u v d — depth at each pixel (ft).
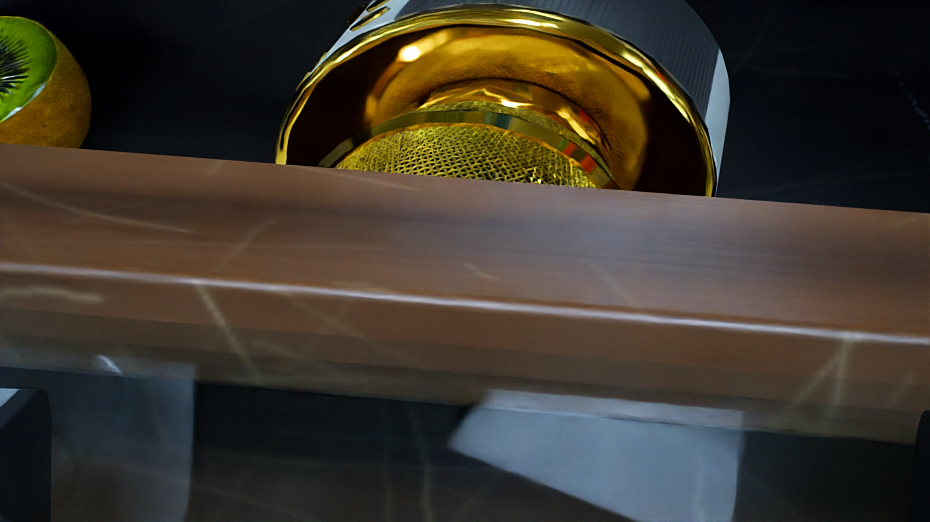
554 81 1.327
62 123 1.893
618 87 1.323
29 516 0.584
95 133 2.033
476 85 1.335
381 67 1.337
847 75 1.911
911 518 0.609
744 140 1.952
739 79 1.926
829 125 1.935
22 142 1.879
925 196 1.955
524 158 1.201
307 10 1.948
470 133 1.214
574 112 1.335
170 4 1.963
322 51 1.965
